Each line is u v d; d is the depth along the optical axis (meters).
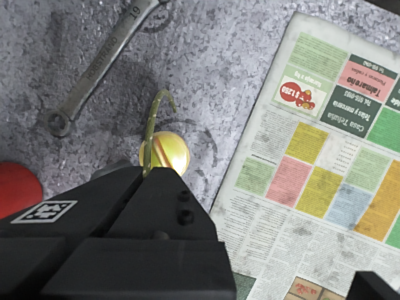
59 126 0.205
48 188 0.217
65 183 0.216
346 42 0.185
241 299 0.235
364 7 0.182
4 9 0.187
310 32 0.183
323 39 0.184
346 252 0.222
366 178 0.207
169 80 0.195
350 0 0.181
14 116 0.204
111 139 0.206
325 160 0.205
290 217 0.216
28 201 0.198
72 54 0.193
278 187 0.210
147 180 0.089
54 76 0.196
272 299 0.235
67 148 0.209
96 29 0.188
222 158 0.208
